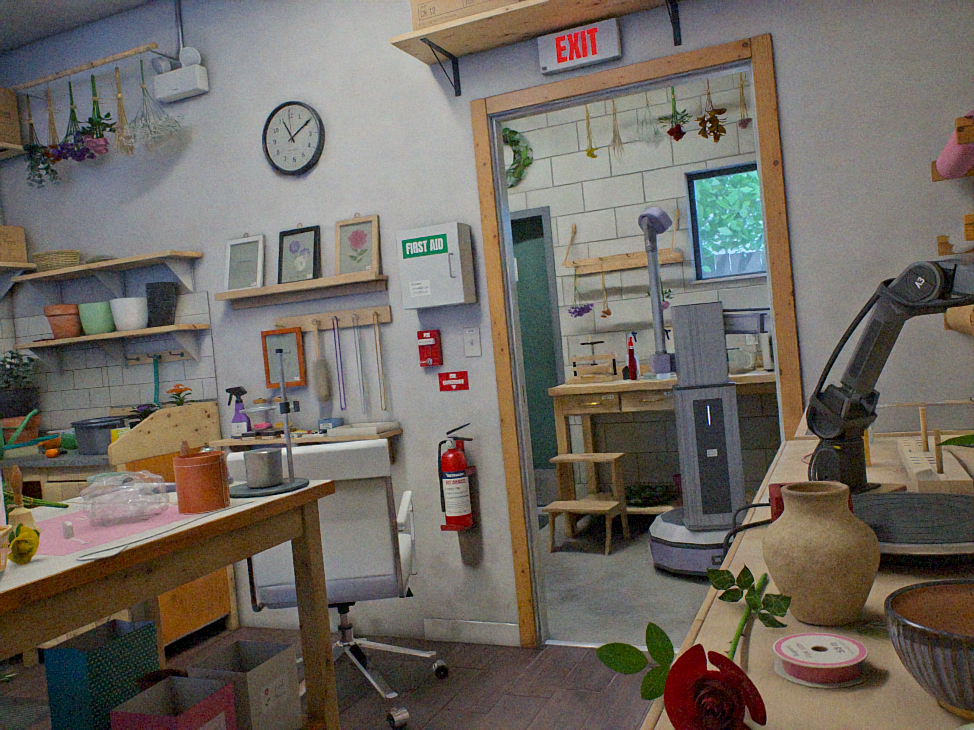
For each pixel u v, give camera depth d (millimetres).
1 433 3675
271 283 3679
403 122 3364
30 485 3673
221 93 3732
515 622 3288
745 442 5108
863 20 2664
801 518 844
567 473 4926
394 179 3396
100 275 3919
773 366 4593
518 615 3265
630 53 2974
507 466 3247
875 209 2681
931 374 2642
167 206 3900
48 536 1833
